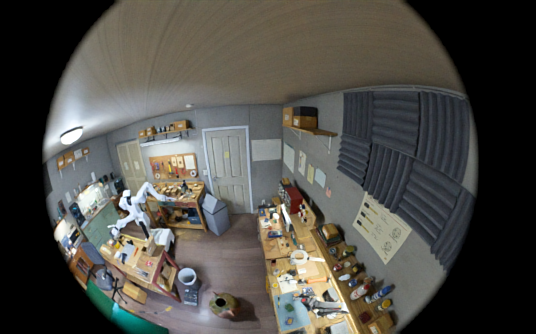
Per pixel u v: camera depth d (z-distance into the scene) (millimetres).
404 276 220
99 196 1669
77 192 833
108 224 1526
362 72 393
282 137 2677
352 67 377
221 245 2258
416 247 236
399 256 325
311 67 479
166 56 263
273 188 3043
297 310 661
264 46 318
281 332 458
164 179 2677
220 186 2898
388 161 499
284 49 335
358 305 325
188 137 2456
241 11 147
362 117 665
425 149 262
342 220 935
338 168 963
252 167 2819
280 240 1509
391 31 80
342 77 534
